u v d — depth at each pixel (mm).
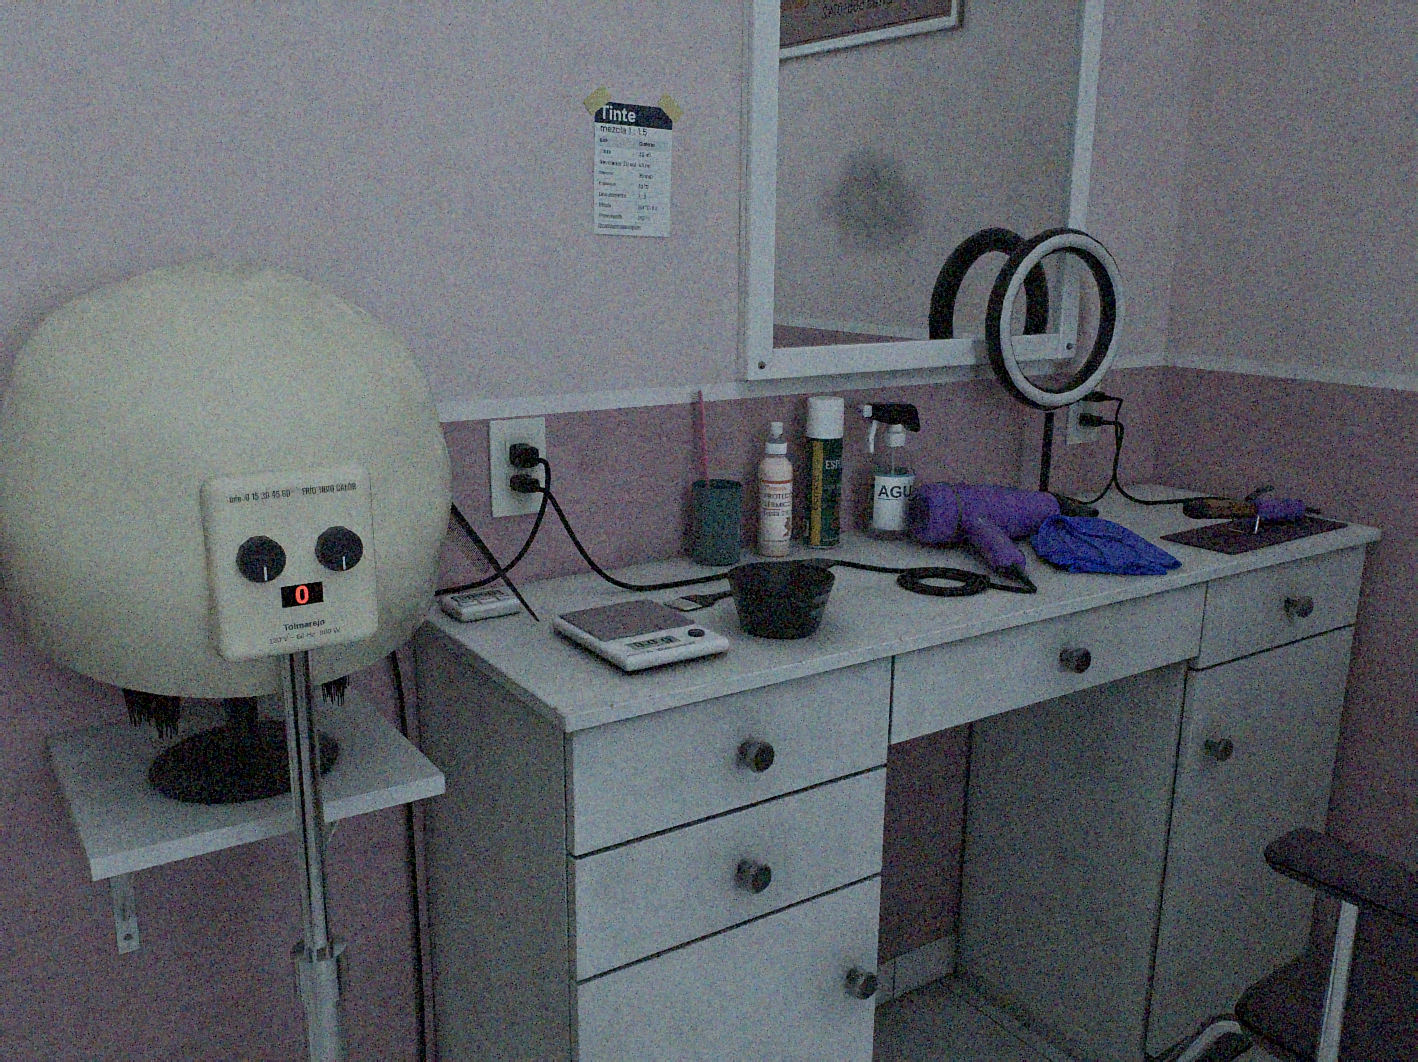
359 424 915
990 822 1956
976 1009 1991
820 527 1617
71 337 893
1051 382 1916
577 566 1507
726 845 1209
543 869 1172
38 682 1195
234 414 863
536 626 1298
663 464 1546
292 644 897
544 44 1344
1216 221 1946
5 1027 1246
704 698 1138
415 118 1283
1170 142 1953
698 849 1190
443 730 1359
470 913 1362
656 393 1518
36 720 1201
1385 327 1747
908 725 1319
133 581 870
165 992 1331
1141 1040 1760
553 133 1372
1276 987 1193
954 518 1597
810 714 1235
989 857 1968
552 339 1424
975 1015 1975
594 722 1075
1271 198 1865
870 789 1307
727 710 1173
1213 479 2009
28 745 1202
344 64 1233
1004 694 1397
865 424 1720
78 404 856
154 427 849
